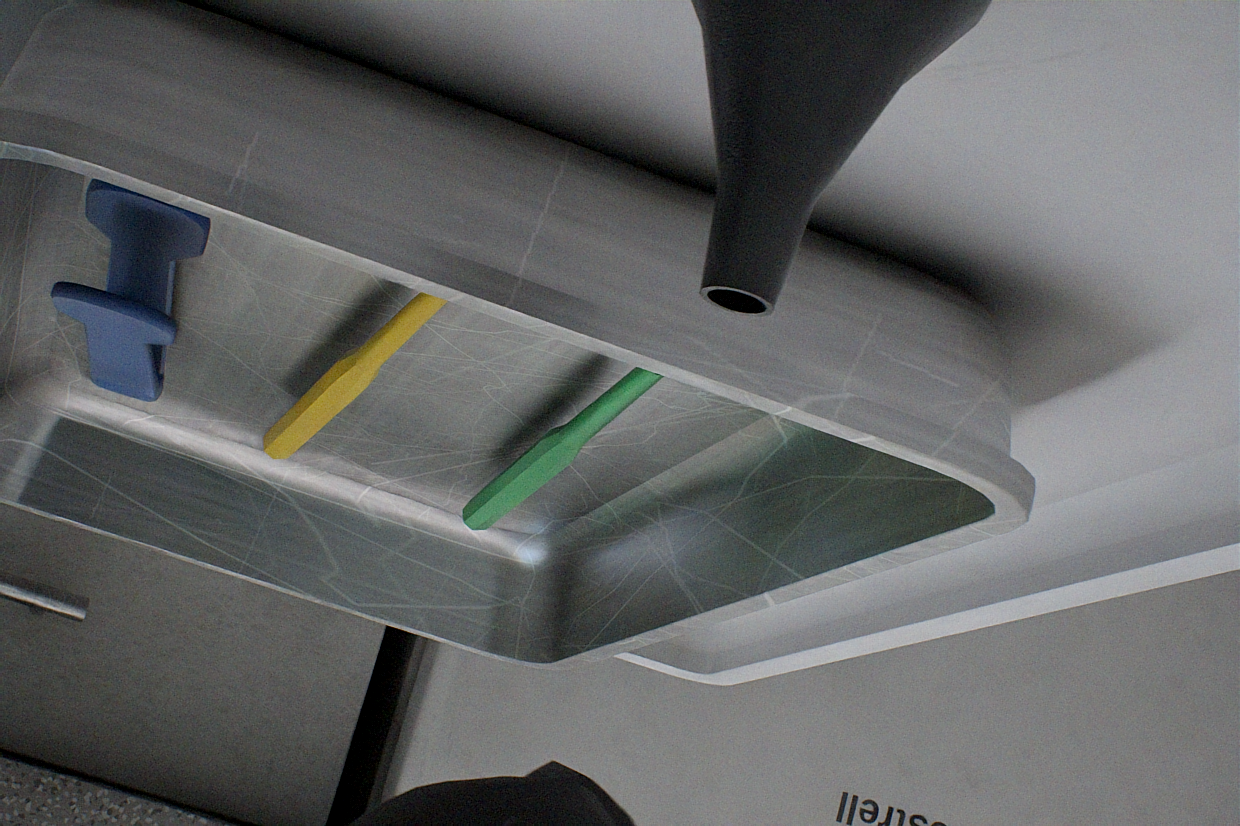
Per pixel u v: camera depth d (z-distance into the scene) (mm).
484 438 404
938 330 263
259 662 1136
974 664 1206
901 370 260
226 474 468
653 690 1151
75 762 1102
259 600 1141
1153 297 260
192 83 245
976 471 256
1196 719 1239
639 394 323
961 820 1188
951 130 232
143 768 1110
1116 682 1229
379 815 96
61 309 318
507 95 255
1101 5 199
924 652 1199
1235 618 1257
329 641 1148
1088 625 1230
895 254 269
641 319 252
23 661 1103
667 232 256
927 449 254
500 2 232
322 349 376
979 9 192
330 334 366
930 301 264
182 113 243
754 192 185
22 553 1112
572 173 255
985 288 272
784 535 343
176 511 466
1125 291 261
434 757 1113
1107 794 1215
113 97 242
